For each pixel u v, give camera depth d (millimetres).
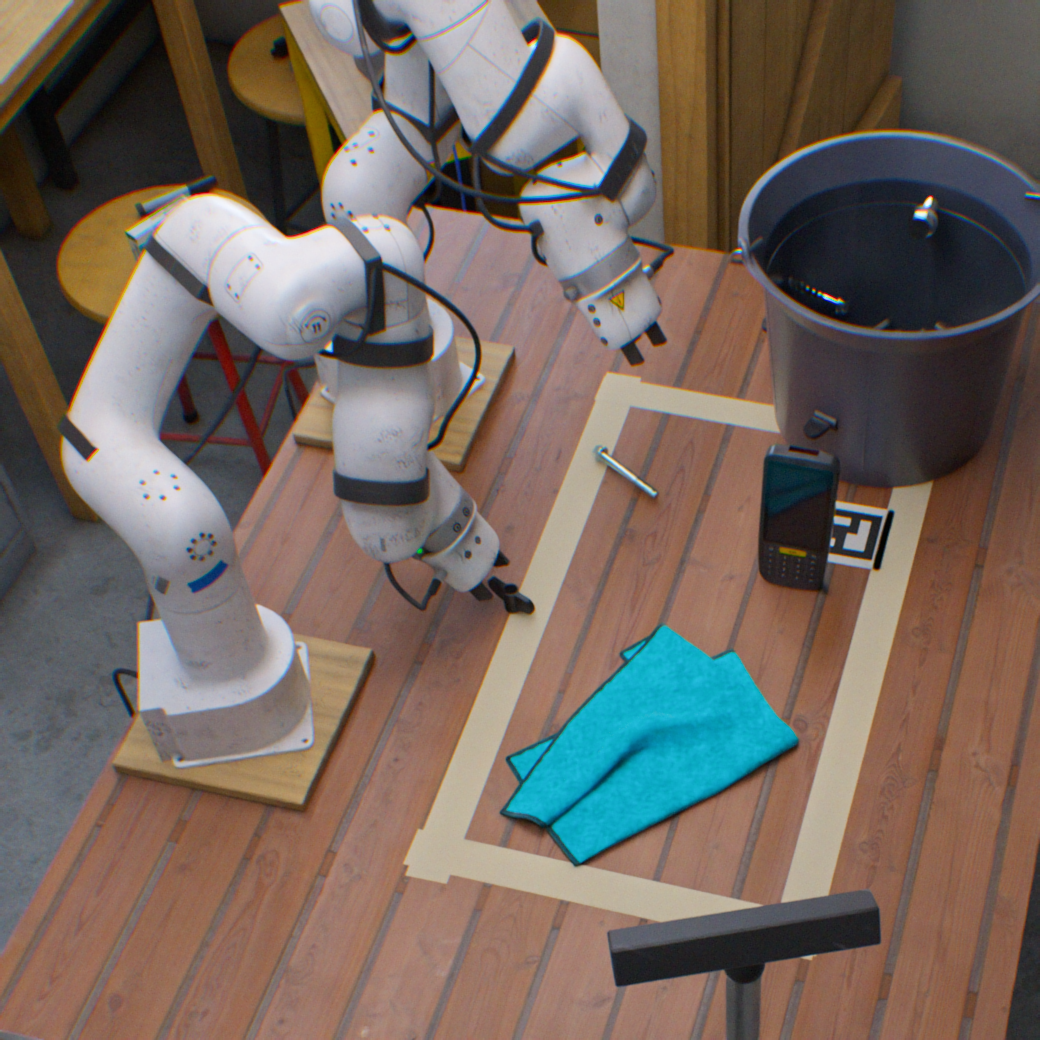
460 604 1665
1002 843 1510
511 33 1403
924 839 1512
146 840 1515
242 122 3568
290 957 1449
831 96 2852
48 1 2483
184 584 1381
